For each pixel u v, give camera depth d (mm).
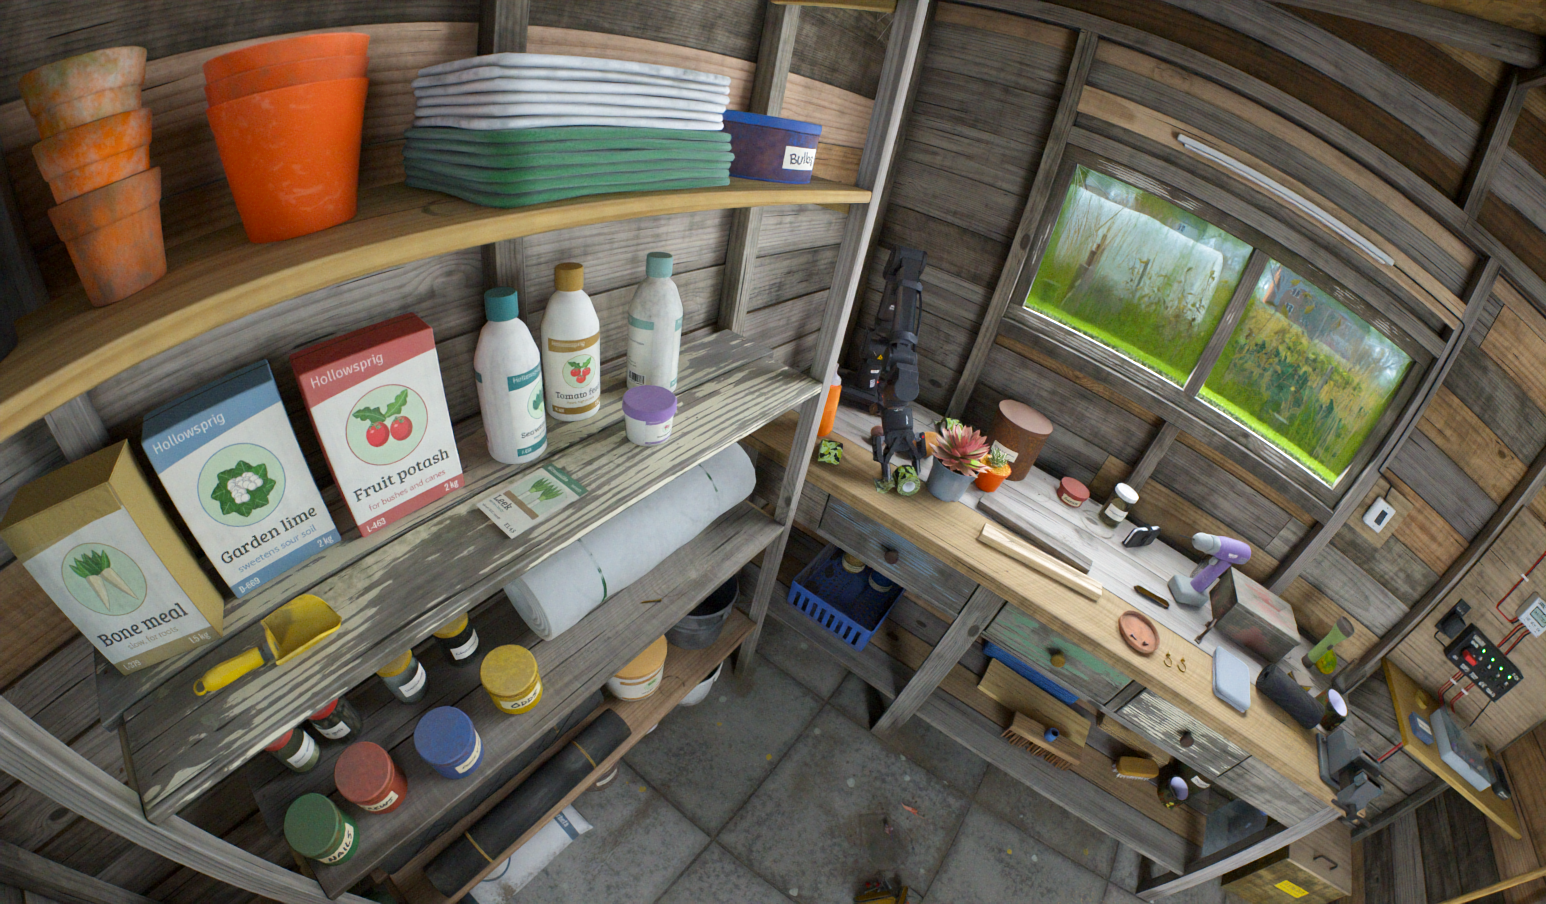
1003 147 1107
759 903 1158
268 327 419
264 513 404
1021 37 928
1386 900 670
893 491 1210
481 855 807
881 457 1185
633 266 850
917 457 1214
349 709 637
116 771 348
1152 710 937
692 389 868
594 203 381
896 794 1454
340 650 407
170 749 267
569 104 338
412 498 548
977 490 1275
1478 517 578
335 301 475
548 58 298
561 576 799
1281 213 752
